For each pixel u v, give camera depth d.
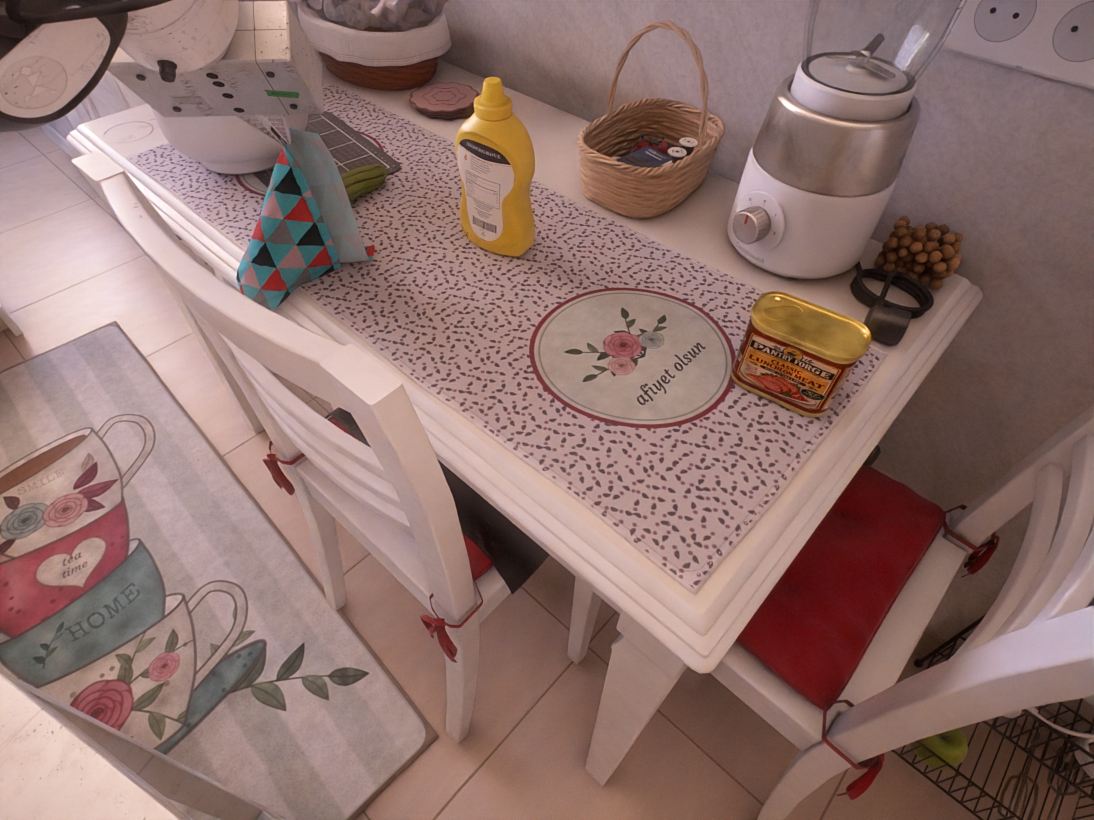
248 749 1.067
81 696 1.119
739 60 0.815
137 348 1.708
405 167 0.892
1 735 0.435
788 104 0.624
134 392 1.602
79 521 1.354
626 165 0.749
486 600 0.779
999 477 0.885
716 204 0.837
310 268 0.698
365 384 0.384
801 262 0.699
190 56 0.406
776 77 0.795
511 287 0.715
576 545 0.514
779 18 0.755
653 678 0.588
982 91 0.659
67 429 1.520
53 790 0.414
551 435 0.574
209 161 0.829
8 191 2.235
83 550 1.309
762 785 1.043
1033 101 0.635
